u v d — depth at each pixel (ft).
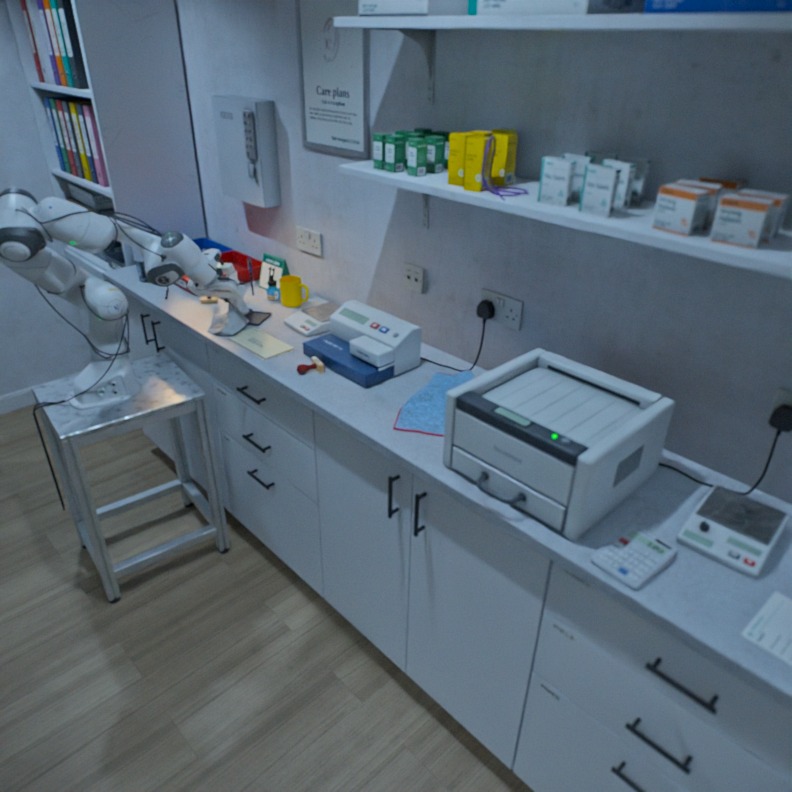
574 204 4.410
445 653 5.580
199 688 6.453
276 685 6.497
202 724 6.118
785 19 2.947
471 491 4.565
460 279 6.136
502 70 5.046
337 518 6.195
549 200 4.382
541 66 4.796
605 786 4.591
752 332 4.337
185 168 8.939
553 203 4.368
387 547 5.689
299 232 7.768
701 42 3.972
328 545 6.538
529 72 4.884
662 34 4.118
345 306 6.526
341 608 6.824
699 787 3.928
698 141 4.178
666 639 3.722
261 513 7.549
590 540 4.139
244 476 7.545
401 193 6.322
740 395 4.543
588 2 3.634
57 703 6.286
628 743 4.260
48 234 5.486
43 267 5.821
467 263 6.001
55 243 10.587
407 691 6.460
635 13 3.972
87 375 6.674
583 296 5.206
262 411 6.601
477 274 5.957
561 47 4.634
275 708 6.275
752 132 3.936
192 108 8.671
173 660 6.736
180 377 7.299
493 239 5.681
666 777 4.108
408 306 6.819
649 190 4.520
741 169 4.049
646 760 4.191
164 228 9.057
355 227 7.015
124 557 8.042
